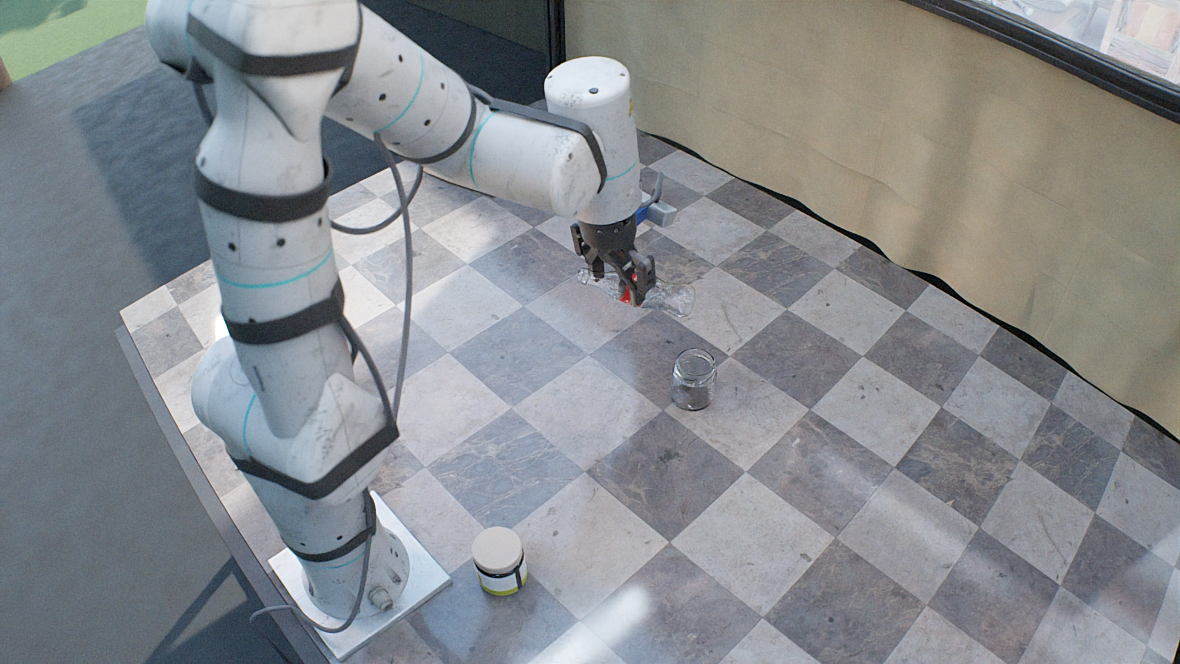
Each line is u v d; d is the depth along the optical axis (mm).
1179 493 1013
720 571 998
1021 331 1514
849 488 1088
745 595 969
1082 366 1221
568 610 962
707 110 1687
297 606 958
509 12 4398
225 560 1960
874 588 961
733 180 1703
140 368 1300
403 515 1074
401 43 637
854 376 1255
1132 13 2883
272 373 598
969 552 986
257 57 434
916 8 1163
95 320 2729
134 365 1306
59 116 4329
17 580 1837
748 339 1326
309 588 946
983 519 1026
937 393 1218
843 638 909
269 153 491
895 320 1354
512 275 1466
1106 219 1063
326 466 648
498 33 4597
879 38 1256
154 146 3812
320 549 828
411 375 1278
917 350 1295
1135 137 953
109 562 1920
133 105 4288
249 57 432
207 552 1975
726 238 1542
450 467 1138
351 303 1417
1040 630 875
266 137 485
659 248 1520
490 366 1291
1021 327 1324
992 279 1319
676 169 1738
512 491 1105
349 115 638
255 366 596
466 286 1445
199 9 449
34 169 3777
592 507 1082
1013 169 1169
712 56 1589
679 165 1751
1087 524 994
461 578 998
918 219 1385
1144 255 1020
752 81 1539
